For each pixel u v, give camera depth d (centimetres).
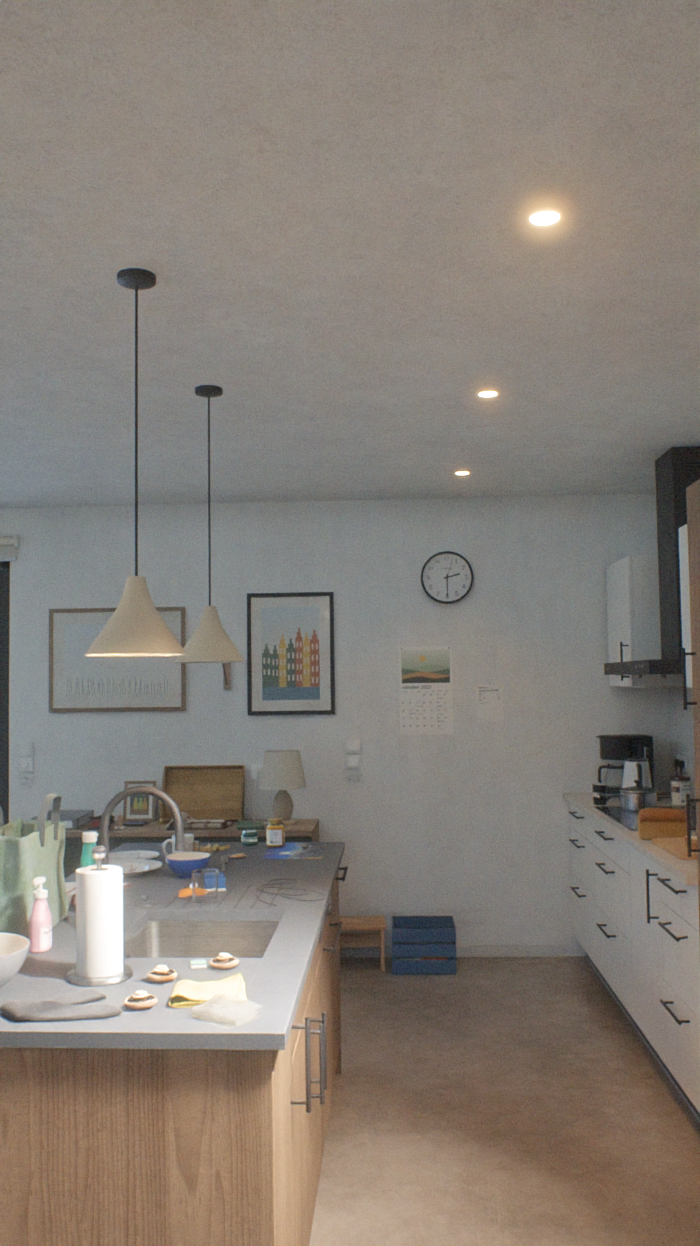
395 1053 415.0
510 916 559.5
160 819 552.2
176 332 296.3
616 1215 285.2
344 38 160.6
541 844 560.9
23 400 364.5
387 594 572.7
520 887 560.1
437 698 567.9
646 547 567.2
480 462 480.7
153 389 353.6
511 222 227.3
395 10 153.9
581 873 527.3
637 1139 332.8
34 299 268.8
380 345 310.6
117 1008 195.9
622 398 372.8
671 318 289.6
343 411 386.4
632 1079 383.3
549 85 174.2
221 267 250.1
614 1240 272.3
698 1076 323.0
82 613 579.2
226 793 565.9
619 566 529.2
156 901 294.0
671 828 392.0
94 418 391.0
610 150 196.2
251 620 574.3
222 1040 183.7
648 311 283.9
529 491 556.9
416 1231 278.9
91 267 248.7
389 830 565.3
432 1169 314.9
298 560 576.2
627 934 422.5
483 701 566.7
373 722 569.1
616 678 540.8
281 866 350.5
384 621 572.0
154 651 238.8
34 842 254.7
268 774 538.8
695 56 166.0
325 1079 259.9
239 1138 183.6
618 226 229.8
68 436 418.7
